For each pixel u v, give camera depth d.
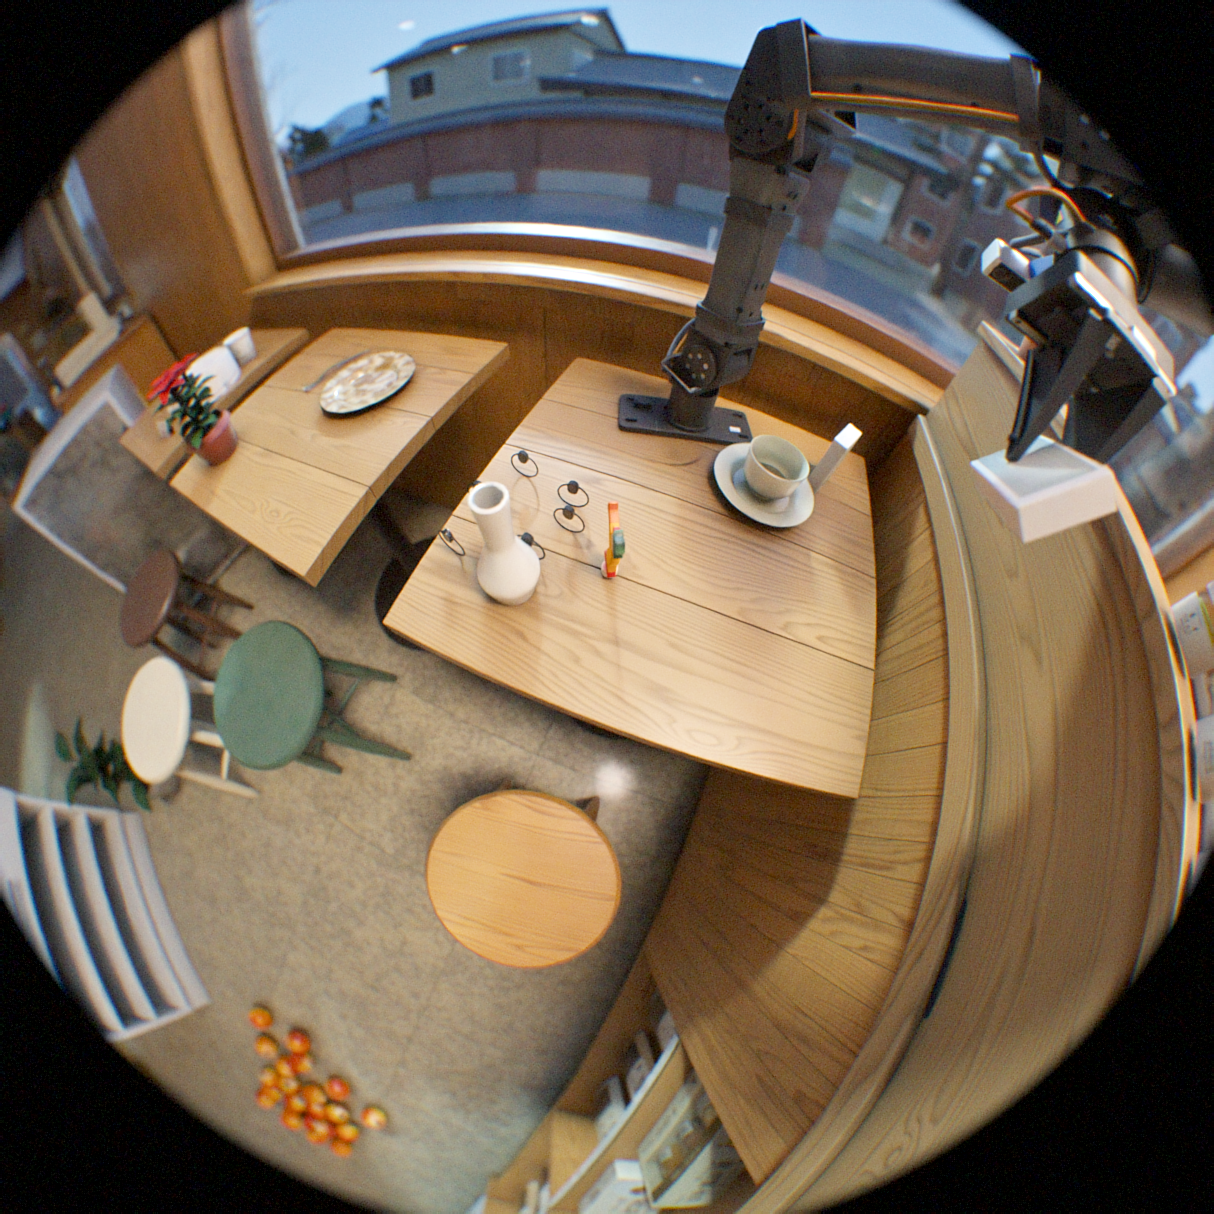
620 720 0.308
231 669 0.529
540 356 0.640
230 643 0.968
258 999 0.391
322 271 0.558
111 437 0.478
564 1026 0.544
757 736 0.305
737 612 0.362
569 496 0.418
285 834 0.718
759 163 0.177
